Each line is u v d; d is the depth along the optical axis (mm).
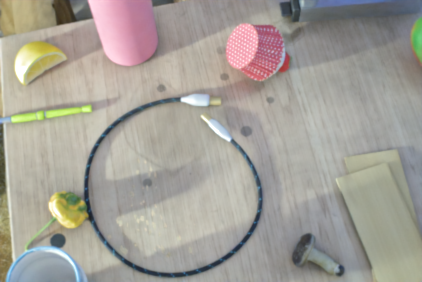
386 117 804
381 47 849
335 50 849
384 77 829
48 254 659
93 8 758
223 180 777
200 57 853
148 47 831
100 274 734
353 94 820
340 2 846
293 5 848
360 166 772
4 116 829
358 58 843
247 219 755
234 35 807
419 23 776
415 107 808
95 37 875
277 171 779
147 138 806
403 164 775
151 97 831
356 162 774
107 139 808
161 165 789
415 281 704
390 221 736
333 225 747
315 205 758
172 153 795
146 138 806
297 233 745
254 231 748
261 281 722
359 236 732
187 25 877
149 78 843
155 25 830
